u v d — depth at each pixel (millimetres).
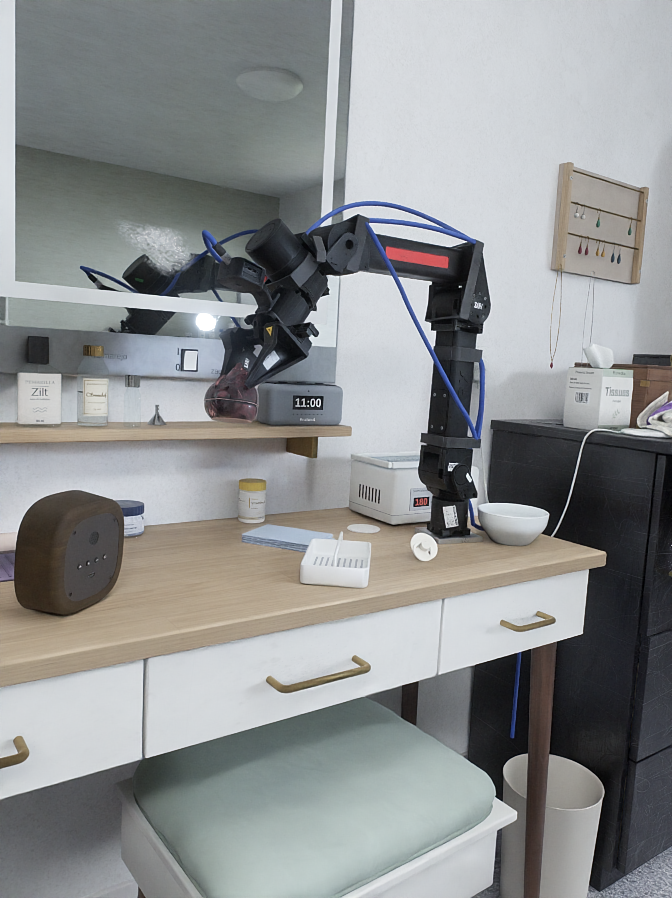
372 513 1273
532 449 1509
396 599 888
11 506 1051
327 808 889
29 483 1061
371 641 889
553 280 1678
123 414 1130
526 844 1227
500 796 1608
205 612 777
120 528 802
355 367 1379
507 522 1117
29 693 656
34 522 714
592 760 1406
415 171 1403
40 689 661
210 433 1100
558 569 1071
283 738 1050
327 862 809
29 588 716
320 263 967
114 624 729
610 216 1750
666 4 1792
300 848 817
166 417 1171
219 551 1023
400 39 1343
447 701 1651
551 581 1084
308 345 883
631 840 1371
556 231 1648
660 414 1463
